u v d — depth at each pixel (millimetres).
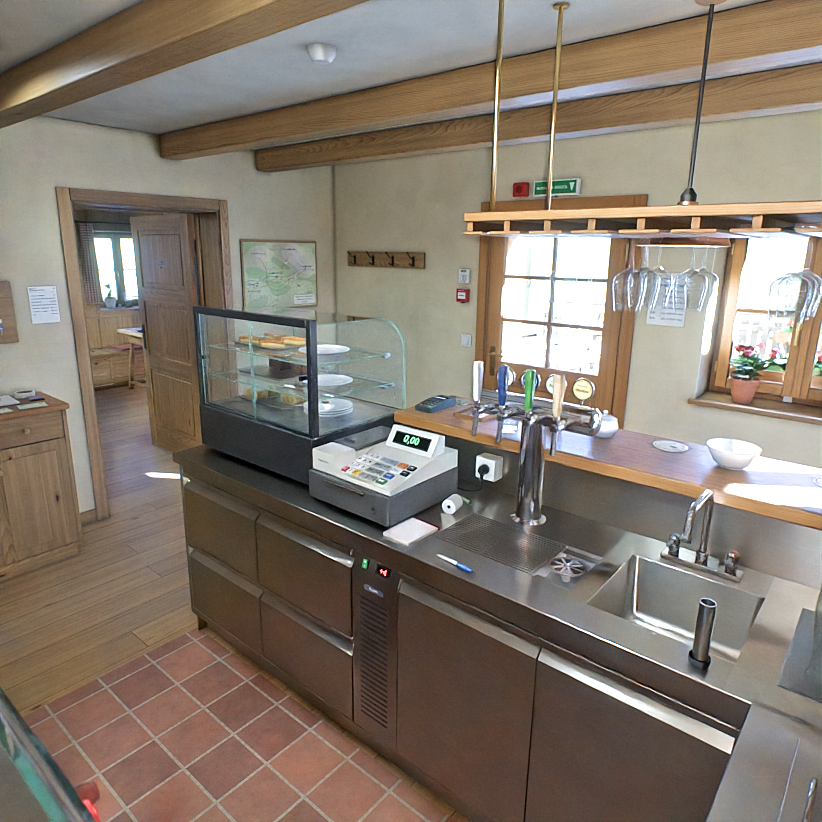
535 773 1580
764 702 1168
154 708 2319
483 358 4285
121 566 3345
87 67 1986
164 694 2392
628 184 3428
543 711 1525
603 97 2695
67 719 2259
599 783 1454
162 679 2475
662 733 1321
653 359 3515
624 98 2638
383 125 2719
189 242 4390
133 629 2796
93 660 2583
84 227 7222
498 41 1512
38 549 3260
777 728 1104
